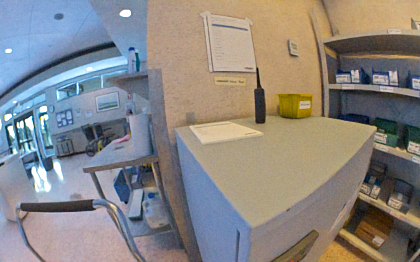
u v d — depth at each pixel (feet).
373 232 1.312
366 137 0.669
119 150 2.898
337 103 3.159
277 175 0.468
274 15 1.871
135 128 2.262
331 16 2.348
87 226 3.445
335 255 1.883
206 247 1.148
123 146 3.213
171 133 1.762
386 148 1.282
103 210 4.530
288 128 1.154
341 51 2.479
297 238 0.453
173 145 1.802
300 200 0.328
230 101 1.942
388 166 1.771
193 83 1.718
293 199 0.332
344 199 0.683
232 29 1.697
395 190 1.167
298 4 2.003
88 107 12.179
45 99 9.362
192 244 2.304
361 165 0.731
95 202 0.876
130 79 2.144
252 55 1.892
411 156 0.683
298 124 1.291
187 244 2.263
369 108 2.307
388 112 1.701
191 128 1.418
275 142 0.824
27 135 8.692
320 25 2.381
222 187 0.443
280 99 1.748
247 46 1.834
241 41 1.785
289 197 0.344
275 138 0.904
